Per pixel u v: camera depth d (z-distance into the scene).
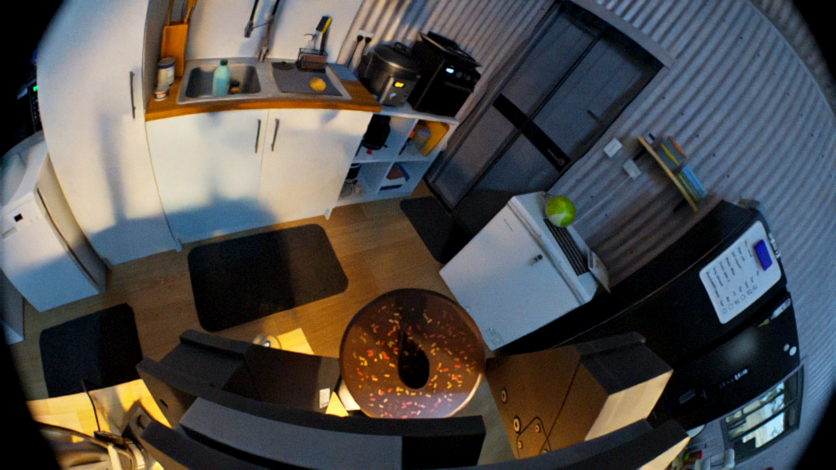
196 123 0.680
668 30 0.841
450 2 1.276
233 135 0.836
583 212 1.617
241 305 1.136
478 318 1.761
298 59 1.036
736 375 0.510
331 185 1.472
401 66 1.220
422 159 1.981
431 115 1.648
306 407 0.084
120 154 0.493
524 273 1.453
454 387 0.136
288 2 0.819
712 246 0.691
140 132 0.516
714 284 0.638
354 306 1.491
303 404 0.082
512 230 1.458
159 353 0.749
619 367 0.051
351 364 0.136
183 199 0.872
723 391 0.552
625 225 1.429
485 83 1.909
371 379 0.134
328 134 1.153
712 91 0.786
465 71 1.430
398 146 1.726
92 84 0.231
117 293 0.720
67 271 0.361
